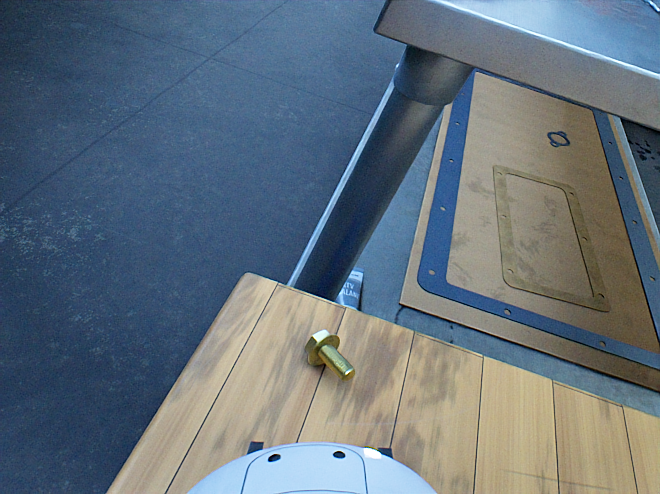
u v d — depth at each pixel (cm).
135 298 87.0
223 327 28.6
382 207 46.4
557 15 39.8
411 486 14.5
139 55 147.3
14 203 95.9
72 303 83.4
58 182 102.6
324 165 129.5
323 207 117.1
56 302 82.8
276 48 173.0
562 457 27.7
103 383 75.0
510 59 35.6
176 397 25.0
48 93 123.5
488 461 26.5
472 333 70.6
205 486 14.3
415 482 14.8
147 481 22.0
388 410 27.3
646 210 108.1
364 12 220.8
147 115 126.8
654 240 99.5
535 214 96.0
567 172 111.4
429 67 39.5
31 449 66.3
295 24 192.4
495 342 70.4
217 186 113.5
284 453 14.9
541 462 27.2
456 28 35.4
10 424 67.9
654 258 94.6
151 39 156.2
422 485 14.9
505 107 128.9
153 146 118.4
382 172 44.3
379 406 27.3
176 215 103.9
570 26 38.3
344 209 46.8
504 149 112.2
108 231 96.4
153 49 151.9
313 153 132.2
